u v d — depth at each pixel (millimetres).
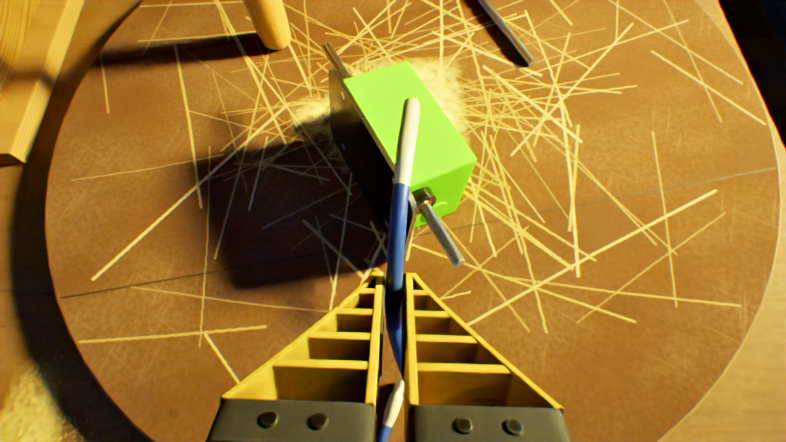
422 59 400
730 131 349
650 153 347
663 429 268
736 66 373
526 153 354
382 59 402
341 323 152
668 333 291
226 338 306
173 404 289
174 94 397
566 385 282
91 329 312
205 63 410
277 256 330
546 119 366
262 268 327
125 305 318
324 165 360
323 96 389
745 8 1615
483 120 370
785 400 293
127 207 352
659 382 279
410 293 162
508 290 310
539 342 294
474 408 114
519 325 300
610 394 278
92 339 309
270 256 330
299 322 309
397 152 168
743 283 300
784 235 338
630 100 368
